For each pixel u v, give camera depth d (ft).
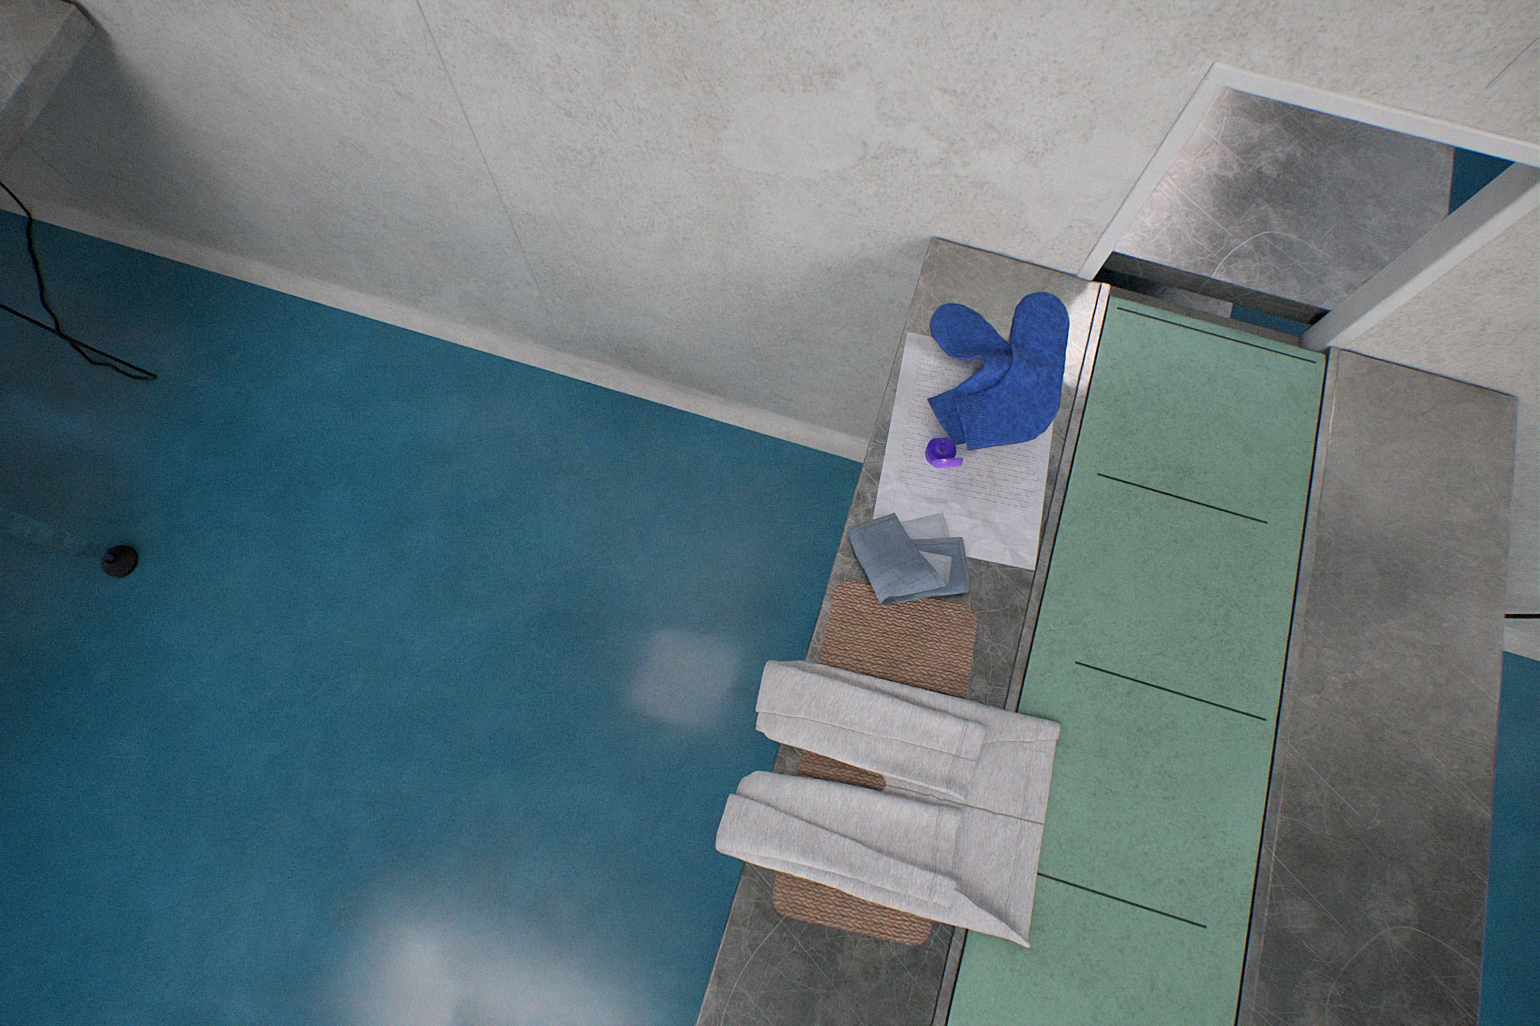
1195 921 3.061
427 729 5.643
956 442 3.522
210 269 6.574
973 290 3.774
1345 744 3.249
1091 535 3.464
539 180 4.381
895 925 3.024
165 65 4.429
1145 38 2.686
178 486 6.079
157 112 4.886
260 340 6.415
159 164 5.471
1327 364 3.708
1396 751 3.246
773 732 3.189
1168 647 3.341
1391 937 3.059
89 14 4.219
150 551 5.941
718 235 4.358
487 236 5.071
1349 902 3.090
